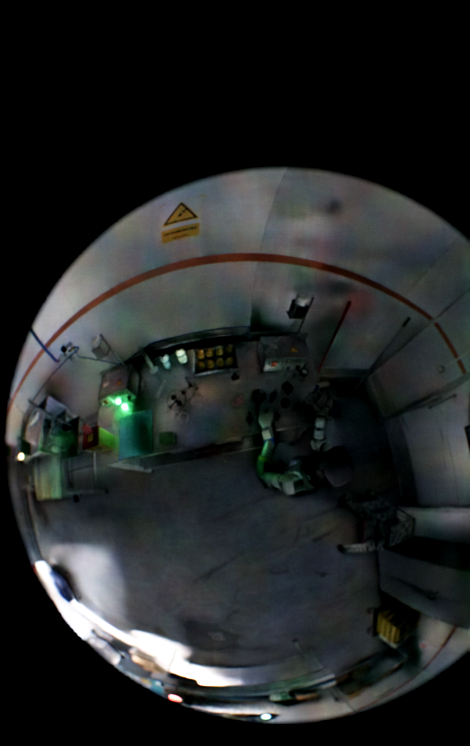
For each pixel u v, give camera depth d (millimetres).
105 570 982
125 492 1378
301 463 778
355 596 1688
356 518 1928
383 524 1226
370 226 259
